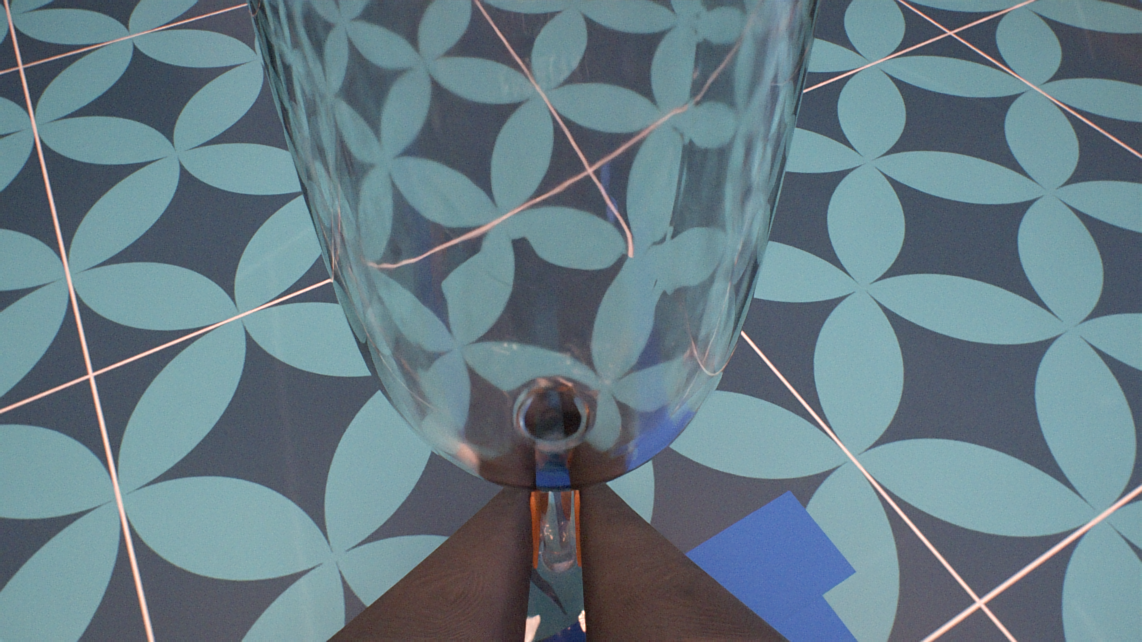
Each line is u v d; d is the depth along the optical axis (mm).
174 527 231
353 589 220
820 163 328
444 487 239
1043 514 232
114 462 245
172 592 220
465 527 143
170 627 214
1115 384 260
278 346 272
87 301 285
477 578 116
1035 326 275
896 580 220
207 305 283
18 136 343
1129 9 398
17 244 303
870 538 228
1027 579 220
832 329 275
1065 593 218
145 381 263
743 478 240
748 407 255
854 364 265
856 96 356
